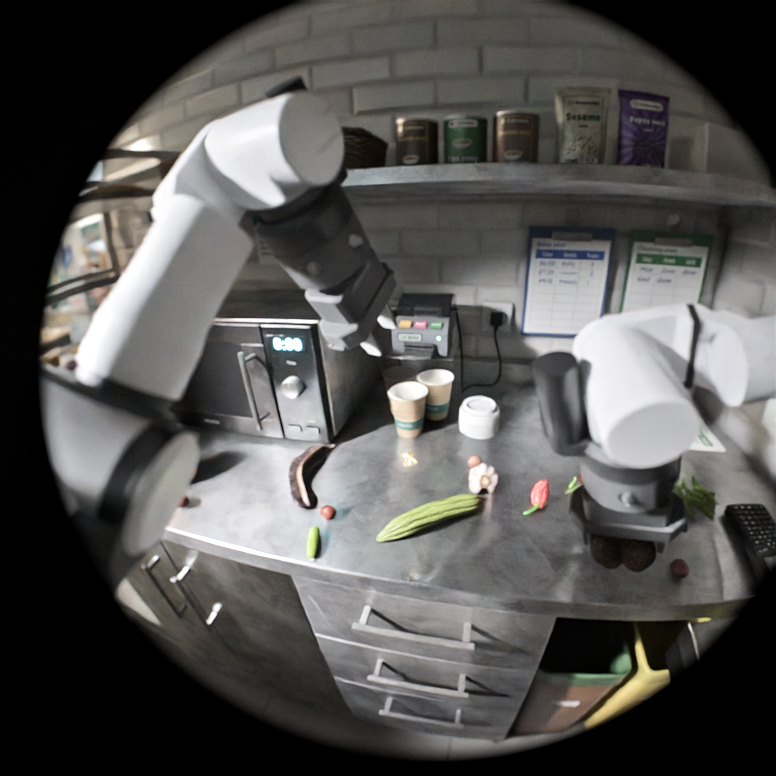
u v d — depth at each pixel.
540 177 0.576
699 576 0.442
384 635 0.474
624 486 0.277
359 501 0.615
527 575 0.474
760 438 0.652
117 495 0.147
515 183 0.631
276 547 0.519
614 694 0.705
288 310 0.760
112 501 0.146
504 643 0.502
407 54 0.759
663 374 0.219
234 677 0.863
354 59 0.781
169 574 0.625
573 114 0.648
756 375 0.212
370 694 0.689
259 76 0.826
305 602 0.550
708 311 0.255
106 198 0.704
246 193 0.262
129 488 0.151
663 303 0.873
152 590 0.695
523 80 0.744
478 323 1.008
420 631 0.524
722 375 0.249
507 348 1.023
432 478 0.670
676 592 0.425
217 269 0.222
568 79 0.725
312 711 0.906
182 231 0.203
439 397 0.833
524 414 0.887
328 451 0.753
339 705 0.771
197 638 0.768
